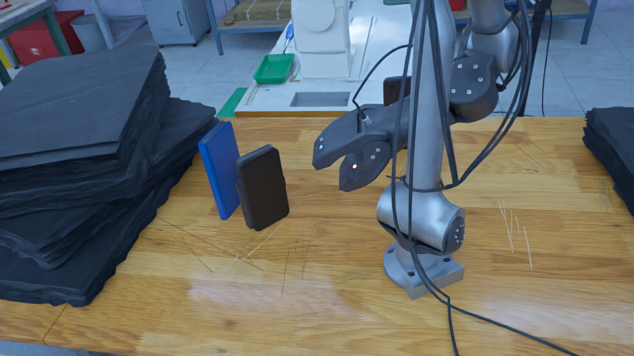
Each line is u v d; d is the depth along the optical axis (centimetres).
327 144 68.3
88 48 359.4
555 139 93.2
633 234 71.3
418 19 48.1
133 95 83.1
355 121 68.0
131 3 404.7
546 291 64.7
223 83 311.7
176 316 68.0
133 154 78.4
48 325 69.2
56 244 71.7
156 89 94.3
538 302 63.5
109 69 94.3
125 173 74.0
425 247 62.6
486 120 101.5
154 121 90.5
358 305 66.2
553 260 68.9
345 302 66.8
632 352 56.5
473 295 65.5
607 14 337.0
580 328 59.7
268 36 375.0
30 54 367.4
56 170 72.4
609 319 60.3
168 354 63.3
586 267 67.3
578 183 82.0
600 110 88.1
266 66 136.4
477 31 58.5
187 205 88.7
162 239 81.7
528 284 66.0
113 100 82.3
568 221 74.9
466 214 78.7
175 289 72.2
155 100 92.5
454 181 56.1
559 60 286.5
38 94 87.7
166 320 67.6
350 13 168.3
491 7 55.1
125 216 81.6
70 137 72.8
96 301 71.9
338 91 120.0
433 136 54.8
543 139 93.6
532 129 96.9
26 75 96.2
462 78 60.0
